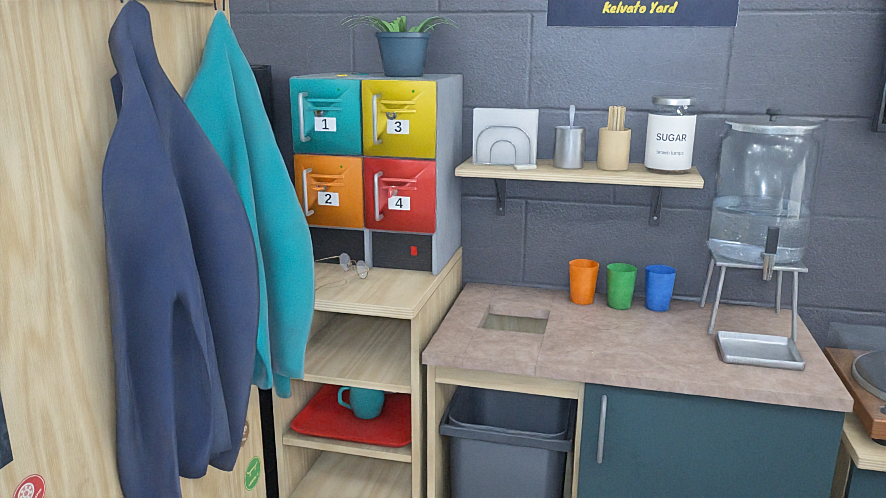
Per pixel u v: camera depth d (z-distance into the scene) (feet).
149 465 3.674
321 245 5.546
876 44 4.945
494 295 5.842
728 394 4.331
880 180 5.175
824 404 4.208
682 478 4.631
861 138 5.129
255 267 3.790
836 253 5.386
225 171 3.619
